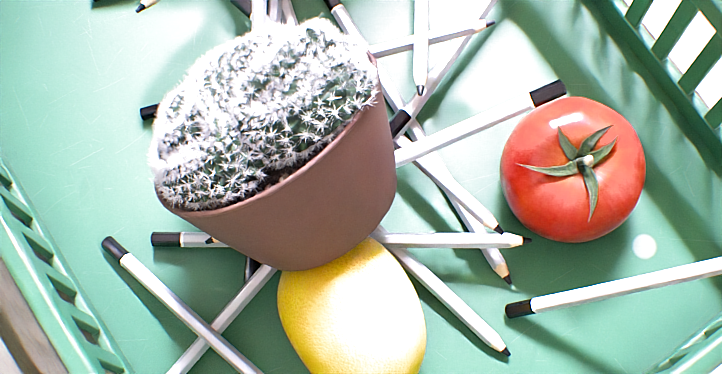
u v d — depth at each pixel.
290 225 0.392
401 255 0.471
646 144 0.496
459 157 0.494
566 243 0.483
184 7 0.515
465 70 0.506
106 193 0.491
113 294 0.478
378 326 0.421
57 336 0.374
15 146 0.497
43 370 0.465
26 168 0.494
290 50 0.393
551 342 0.472
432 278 0.469
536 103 0.424
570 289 0.478
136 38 0.511
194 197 0.385
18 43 0.511
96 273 0.481
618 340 0.471
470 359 0.470
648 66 0.502
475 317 0.467
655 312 0.475
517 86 0.503
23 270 0.381
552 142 0.444
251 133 0.382
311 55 0.398
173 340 0.473
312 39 0.404
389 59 0.507
